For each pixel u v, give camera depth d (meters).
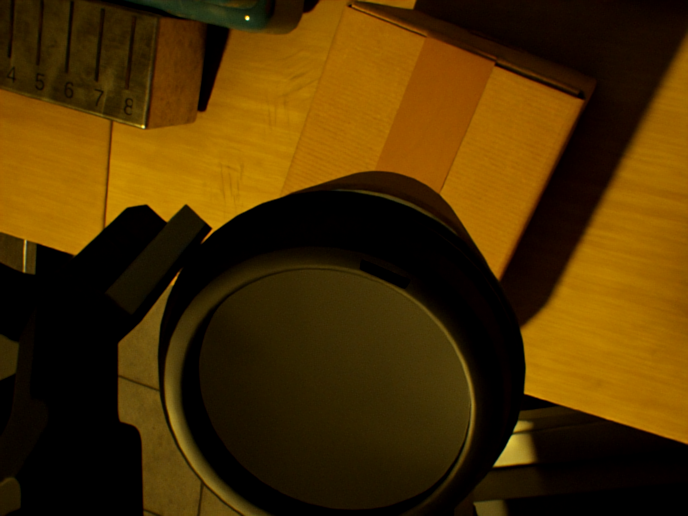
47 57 0.446
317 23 0.446
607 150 0.407
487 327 0.125
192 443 0.138
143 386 1.654
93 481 0.087
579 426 1.173
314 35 0.448
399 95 0.333
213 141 0.489
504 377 0.127
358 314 0.127
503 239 0.334
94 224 0.538
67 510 0.083
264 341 0.131
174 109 0.454
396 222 0.130
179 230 0.139
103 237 0.129
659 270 0.412
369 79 0.335
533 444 1.206
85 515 0.084
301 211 0.132
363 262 0.234
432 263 0.124
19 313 0.107
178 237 0.137
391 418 0.132
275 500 0.141
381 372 0.129
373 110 0.338
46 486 0.083
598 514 1.089
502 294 0.134
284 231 0.126
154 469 1.700
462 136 0.327
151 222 0.141
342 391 0.132
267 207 0.135
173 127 0.497
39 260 1.671
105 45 0.430
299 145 0.355
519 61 0.334
